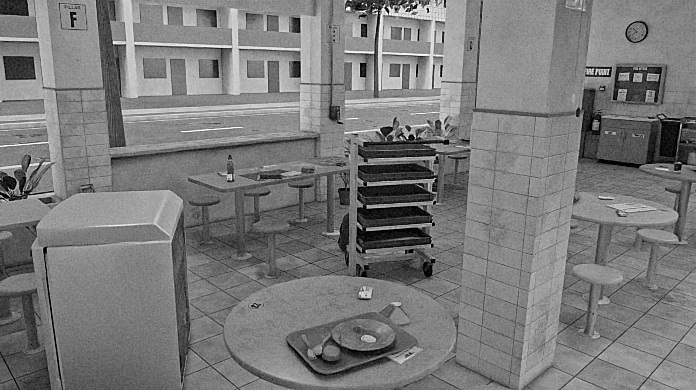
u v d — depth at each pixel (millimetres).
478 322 2971
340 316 2084
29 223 3283
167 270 2573
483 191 2820
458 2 8287
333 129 6736
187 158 5527
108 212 2694
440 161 6678
